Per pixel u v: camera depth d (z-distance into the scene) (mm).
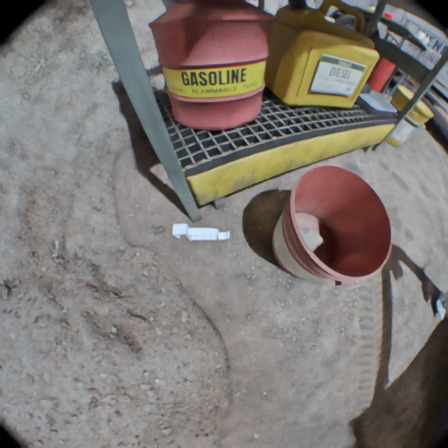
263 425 385
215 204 596
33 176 365
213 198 541
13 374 104
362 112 510
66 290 318
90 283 376
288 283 557
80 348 238
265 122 434
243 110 376
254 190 669
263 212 639
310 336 496
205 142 414
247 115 400
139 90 161
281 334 503
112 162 712
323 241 572
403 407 325
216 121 388
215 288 553
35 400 106
